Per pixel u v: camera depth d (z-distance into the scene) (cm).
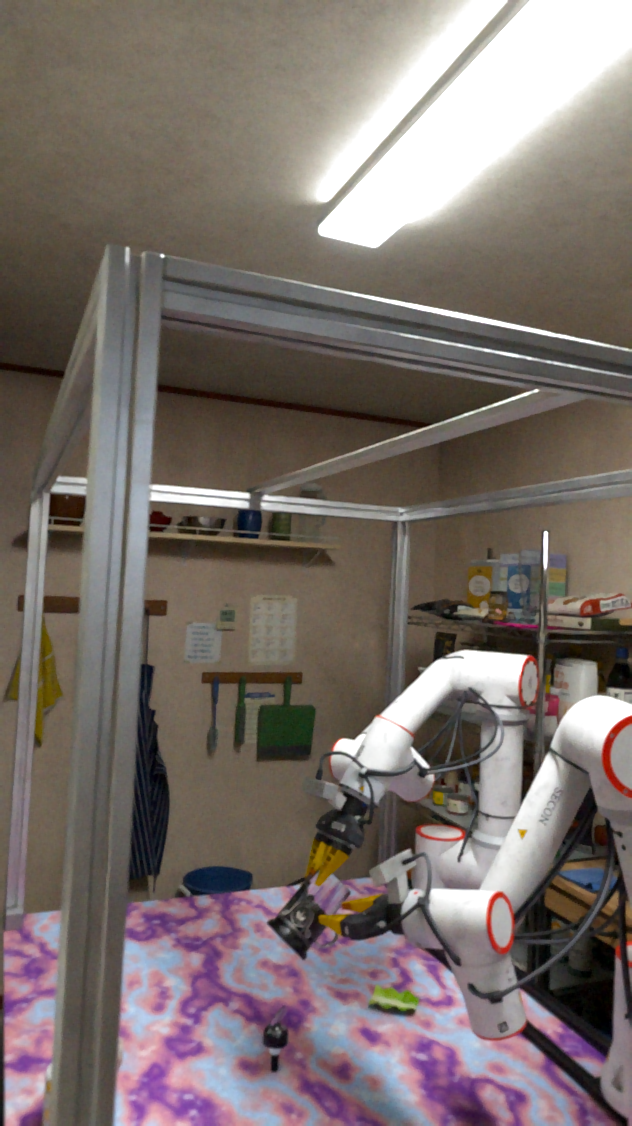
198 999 148.0
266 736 323.2
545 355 69.4
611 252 177.0
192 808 318.1
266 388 314.4
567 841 237.3
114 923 53.3
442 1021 144.4
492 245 176.3
